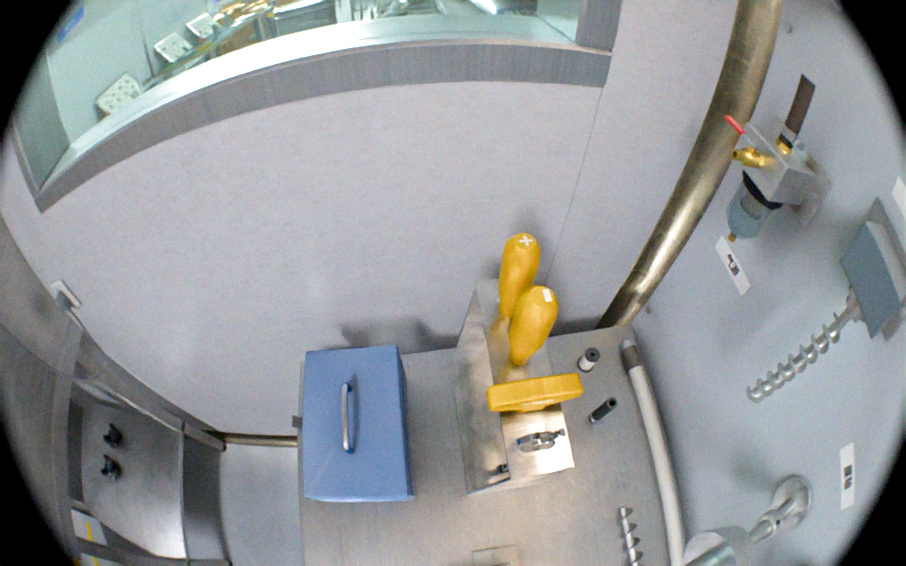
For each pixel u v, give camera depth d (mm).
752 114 270
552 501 432
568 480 450
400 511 425
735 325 334
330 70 246
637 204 429
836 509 97
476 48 249
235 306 497
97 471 667
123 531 557
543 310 249
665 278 483
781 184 189
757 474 257
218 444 1087
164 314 487
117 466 721
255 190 338
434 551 391
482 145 340
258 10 3443
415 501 434
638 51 257
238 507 1005
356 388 437
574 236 468
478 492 393
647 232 478
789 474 201
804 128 180
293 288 482
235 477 1078
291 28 2468
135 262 376
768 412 263
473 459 466
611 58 261
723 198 336
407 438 446
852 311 116
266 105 259
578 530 403
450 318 599
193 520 921
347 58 241
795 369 181
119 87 1356
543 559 381
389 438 402
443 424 502
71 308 416
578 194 406
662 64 266
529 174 376
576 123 326
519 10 507
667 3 208
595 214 437
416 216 407
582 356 547
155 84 1630
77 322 458
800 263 224
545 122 323
